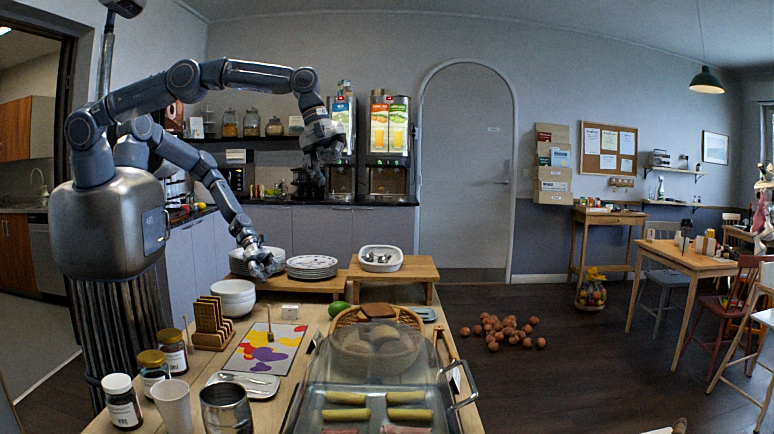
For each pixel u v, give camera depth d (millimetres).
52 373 1898
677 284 2634
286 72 934
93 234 961
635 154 4041
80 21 1817
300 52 3876
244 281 1360
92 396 1073
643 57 3866
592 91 3943
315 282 1481
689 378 2073
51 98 3088
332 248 3588
